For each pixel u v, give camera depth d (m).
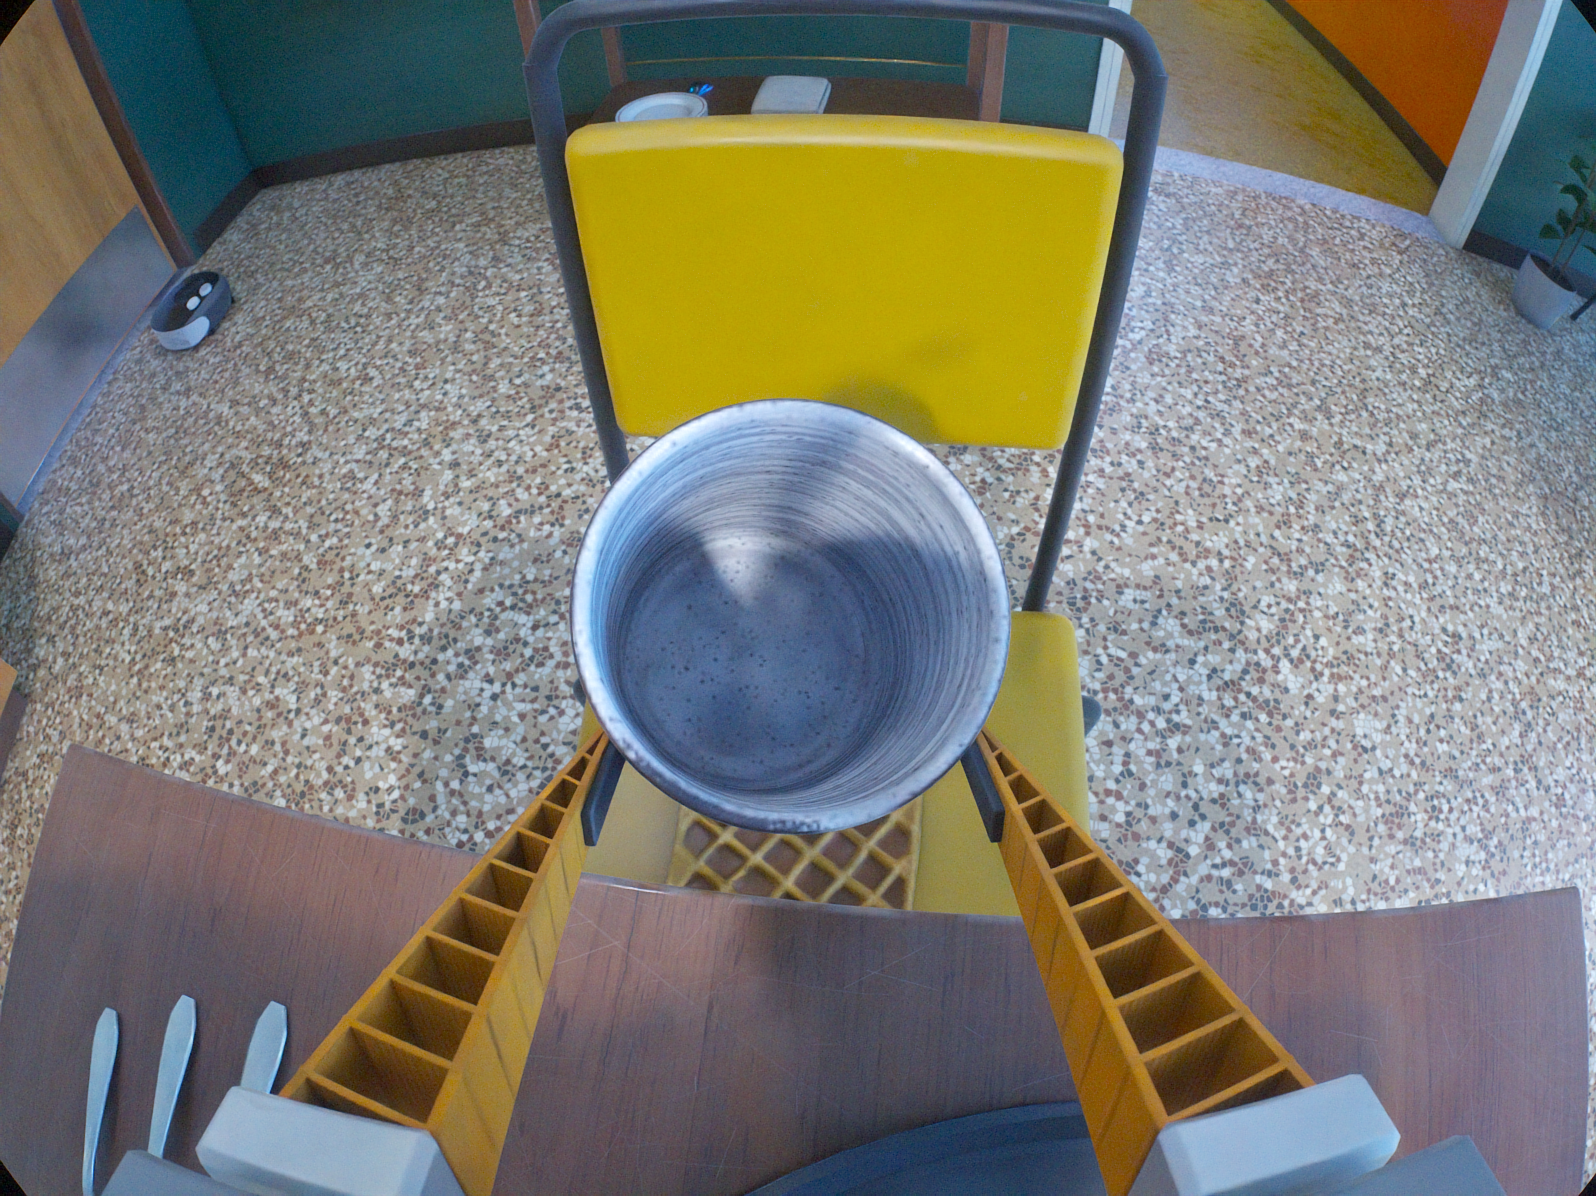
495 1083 0.084
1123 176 0.412
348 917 0.297
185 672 1.215
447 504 1.377
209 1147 0.055
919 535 0.176
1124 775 1.090
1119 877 0.113
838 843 0.582
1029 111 1.863
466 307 1.669
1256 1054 0.077
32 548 1.399
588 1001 0.283
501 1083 0.086
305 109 1.924
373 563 1.318
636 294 0.474
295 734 1.154
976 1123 0.238
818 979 0.286
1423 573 1.241
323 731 1.156
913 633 0.201
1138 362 1.510
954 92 1.706
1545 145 1.431
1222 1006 0.085
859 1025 0.277
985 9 0.341
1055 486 0.608
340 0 1.619
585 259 0.460
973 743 0.161
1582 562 1.241
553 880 0.118
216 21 1.596
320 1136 0.060
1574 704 1.080
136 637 1.257
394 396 1.533
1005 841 0.137
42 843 0.305
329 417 1.518
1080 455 0.573
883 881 0.562
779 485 0.193
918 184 0.408
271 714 1.172
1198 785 1.075
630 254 0.453
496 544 1.327
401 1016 0.090
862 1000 0.282
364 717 1.168
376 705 1.179
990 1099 0.259
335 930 0.294
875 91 1.707
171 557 1.352
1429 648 1.163
